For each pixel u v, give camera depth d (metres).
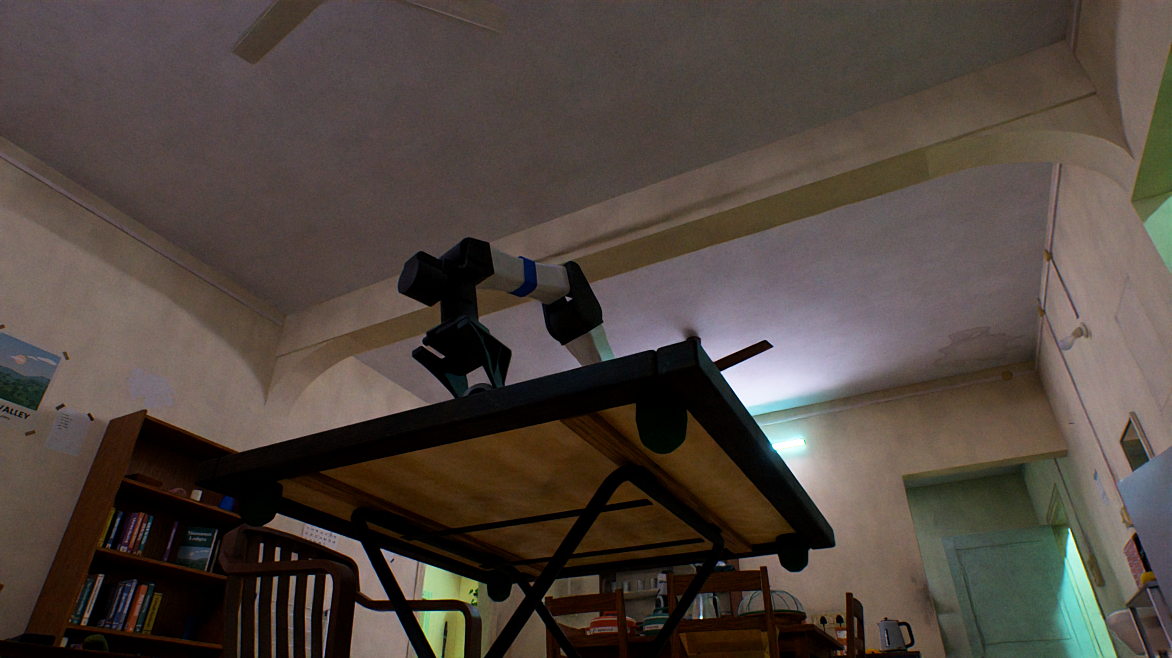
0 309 3.077
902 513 5.000
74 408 3.257
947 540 6.443
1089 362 3.644
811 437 5.595
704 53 2.858
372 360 5.122
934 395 5.289
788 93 3.030
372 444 0.910
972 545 6.327
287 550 1.909
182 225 3.807
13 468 2.976
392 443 0.905
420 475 1.049
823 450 5.498
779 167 3.179
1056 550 6.005
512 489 1.102
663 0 2.655
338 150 3.328
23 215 3.257
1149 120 2.252
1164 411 2.782
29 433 3.062
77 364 3.317
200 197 3.612
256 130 3.219
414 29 2.766
